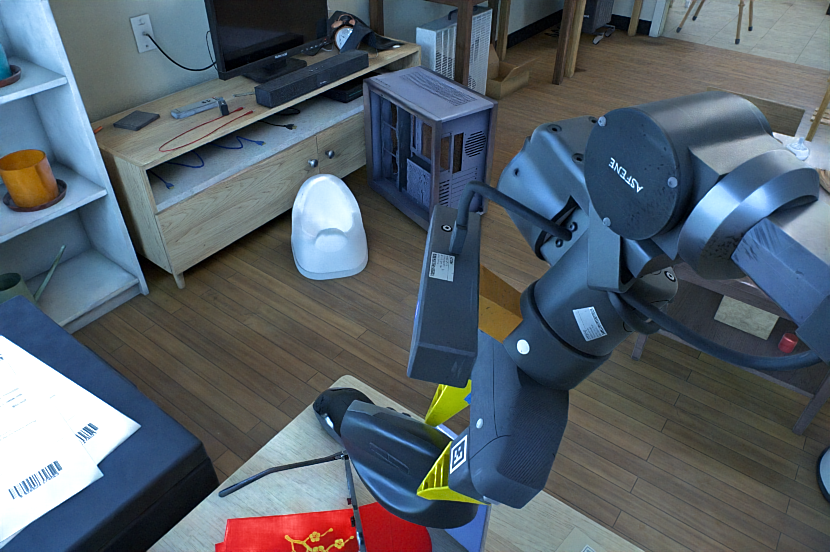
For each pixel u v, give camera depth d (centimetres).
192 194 190.7
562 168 30.2
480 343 38.6
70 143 175.5
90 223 199.7
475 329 28.8
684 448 156.3
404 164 242.3
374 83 225.9
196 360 179.6
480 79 323.8
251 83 222.1
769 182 20.5
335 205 221.2
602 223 28.0
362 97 248.4
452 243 32.8
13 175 160.1
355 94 244.4
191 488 66.1
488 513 53.4
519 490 31.2
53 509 58.1
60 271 200.3
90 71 189.6
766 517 140.9
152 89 209.7
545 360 32.0
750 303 149.9
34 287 193.6
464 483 34.1
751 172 20.9
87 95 191.9
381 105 236.3
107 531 57.9
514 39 412.8
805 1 531.8
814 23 475.4
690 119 22.8
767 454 154.9
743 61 397.8
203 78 224.9
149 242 194.1
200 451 64.9
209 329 190.2
